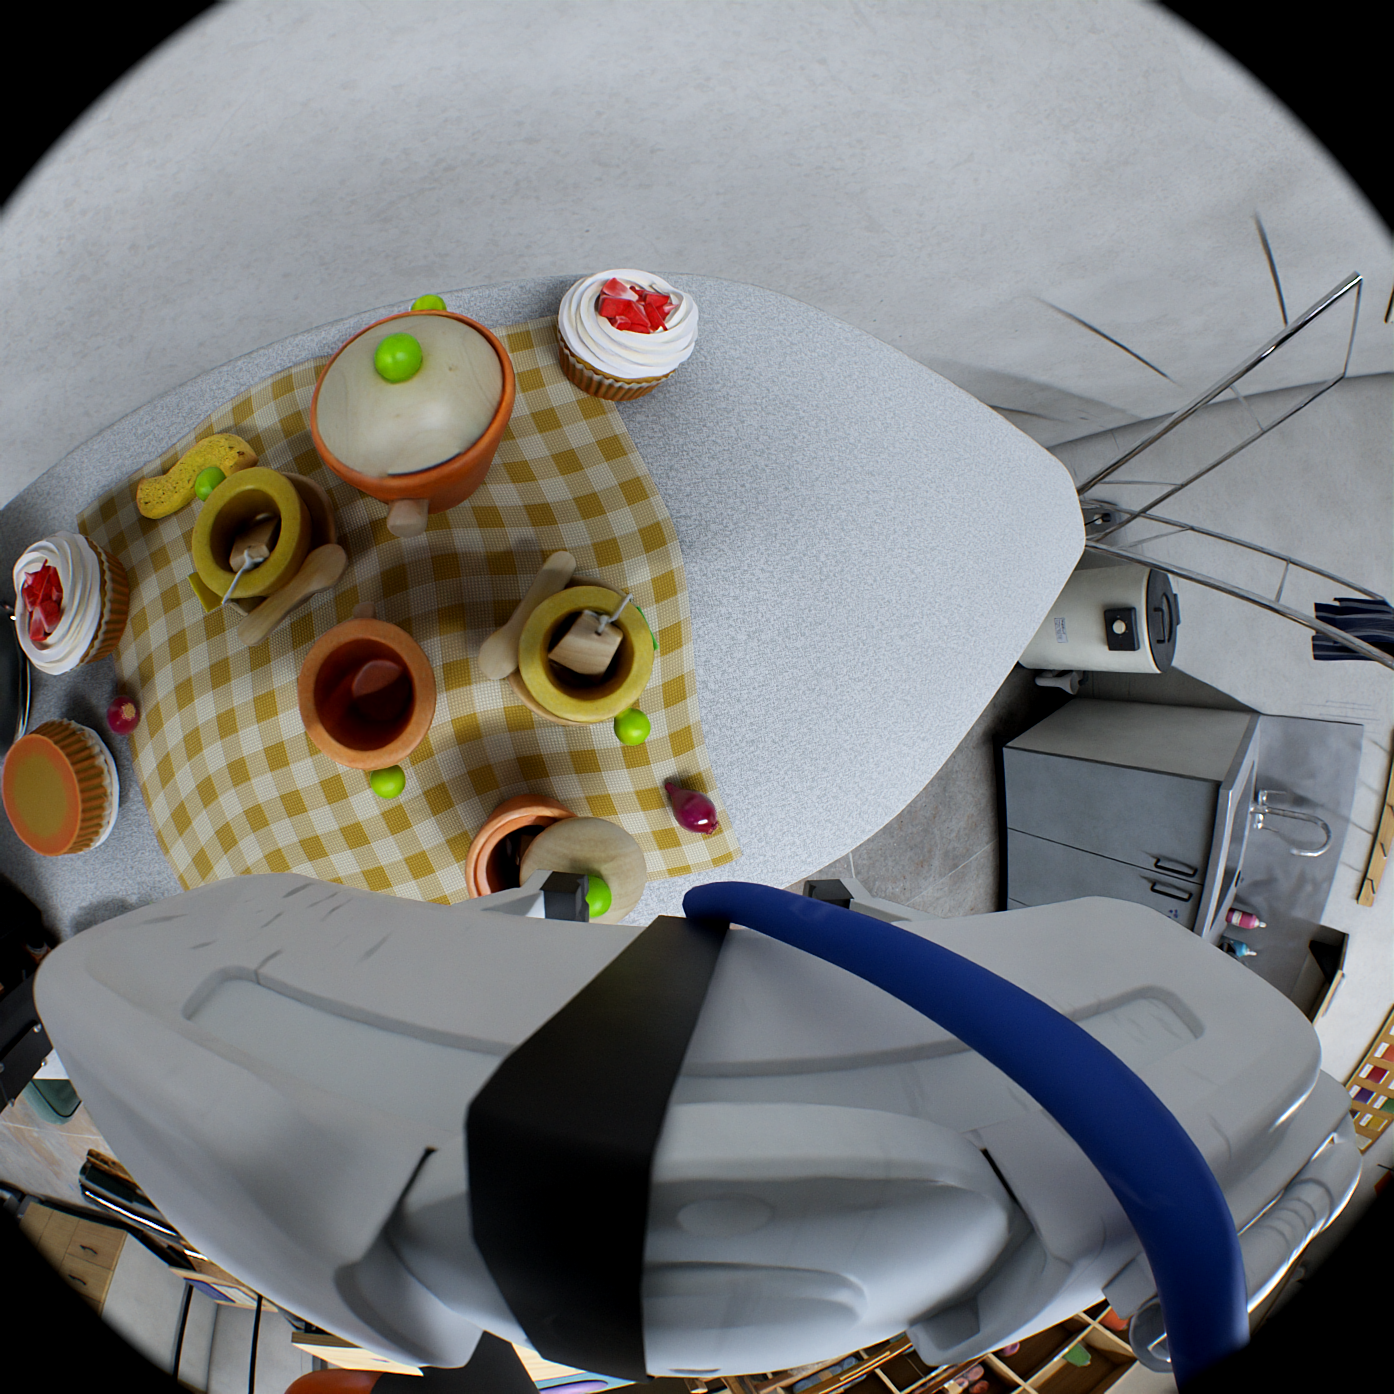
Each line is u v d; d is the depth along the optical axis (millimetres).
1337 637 229
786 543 264
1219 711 1061
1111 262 298
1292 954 761
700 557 247
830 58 116
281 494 143
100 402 159
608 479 227
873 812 299
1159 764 988
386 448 125
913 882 1518
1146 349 522
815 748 279
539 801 195
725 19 89
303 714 153
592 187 224
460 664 211
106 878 140
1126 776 1057
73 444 167
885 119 168
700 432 242
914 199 260
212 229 111
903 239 323
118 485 131
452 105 117
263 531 149
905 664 299
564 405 216
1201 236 183
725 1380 387
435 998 56
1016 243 306
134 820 150
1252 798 956
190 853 163
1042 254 317
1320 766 711
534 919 85
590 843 180
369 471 130
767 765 269
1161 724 1173
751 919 76
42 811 92
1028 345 571
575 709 192
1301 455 561
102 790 124
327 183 133
